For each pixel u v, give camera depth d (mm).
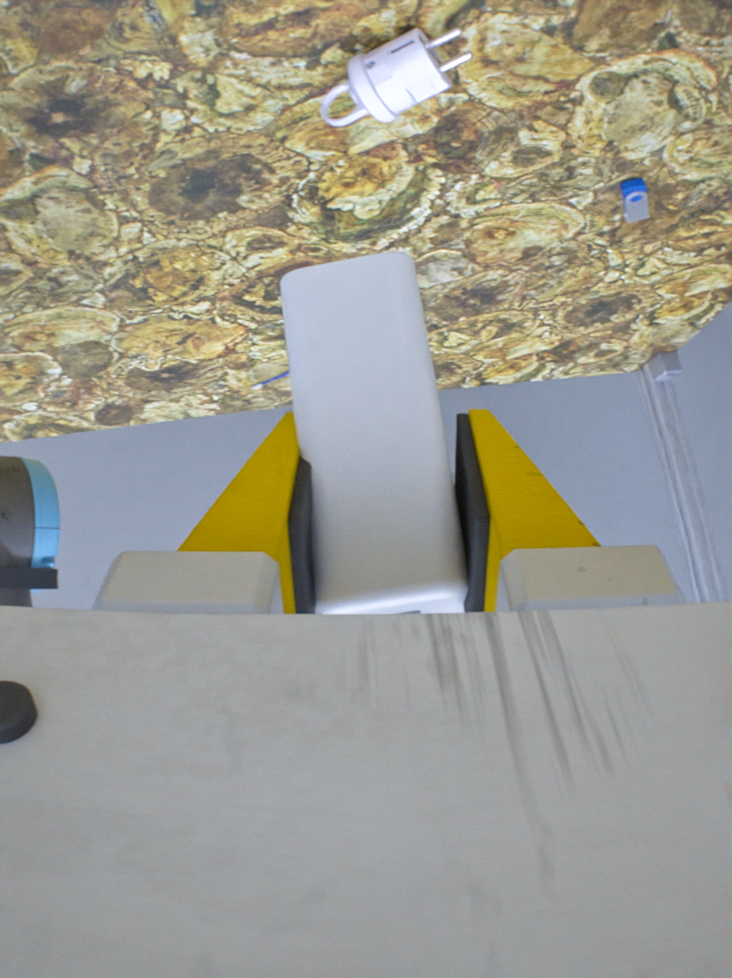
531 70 422
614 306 762
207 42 363
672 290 744
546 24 385
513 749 57
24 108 374
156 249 538
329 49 385
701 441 1035
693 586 880
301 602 112
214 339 688
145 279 572
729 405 958
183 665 66
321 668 65
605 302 750
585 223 602
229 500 107
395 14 367
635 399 1201
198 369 740
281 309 660
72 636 69
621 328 819
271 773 55
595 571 84
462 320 741
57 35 331
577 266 671
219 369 749
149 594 82
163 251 542
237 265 581
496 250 625
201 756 57
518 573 84
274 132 444
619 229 617
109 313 608
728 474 980
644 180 550
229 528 101
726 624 67
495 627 69
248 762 56
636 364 932
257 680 64
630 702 60
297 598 112
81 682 63
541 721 59
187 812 52
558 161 516
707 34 397
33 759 56
